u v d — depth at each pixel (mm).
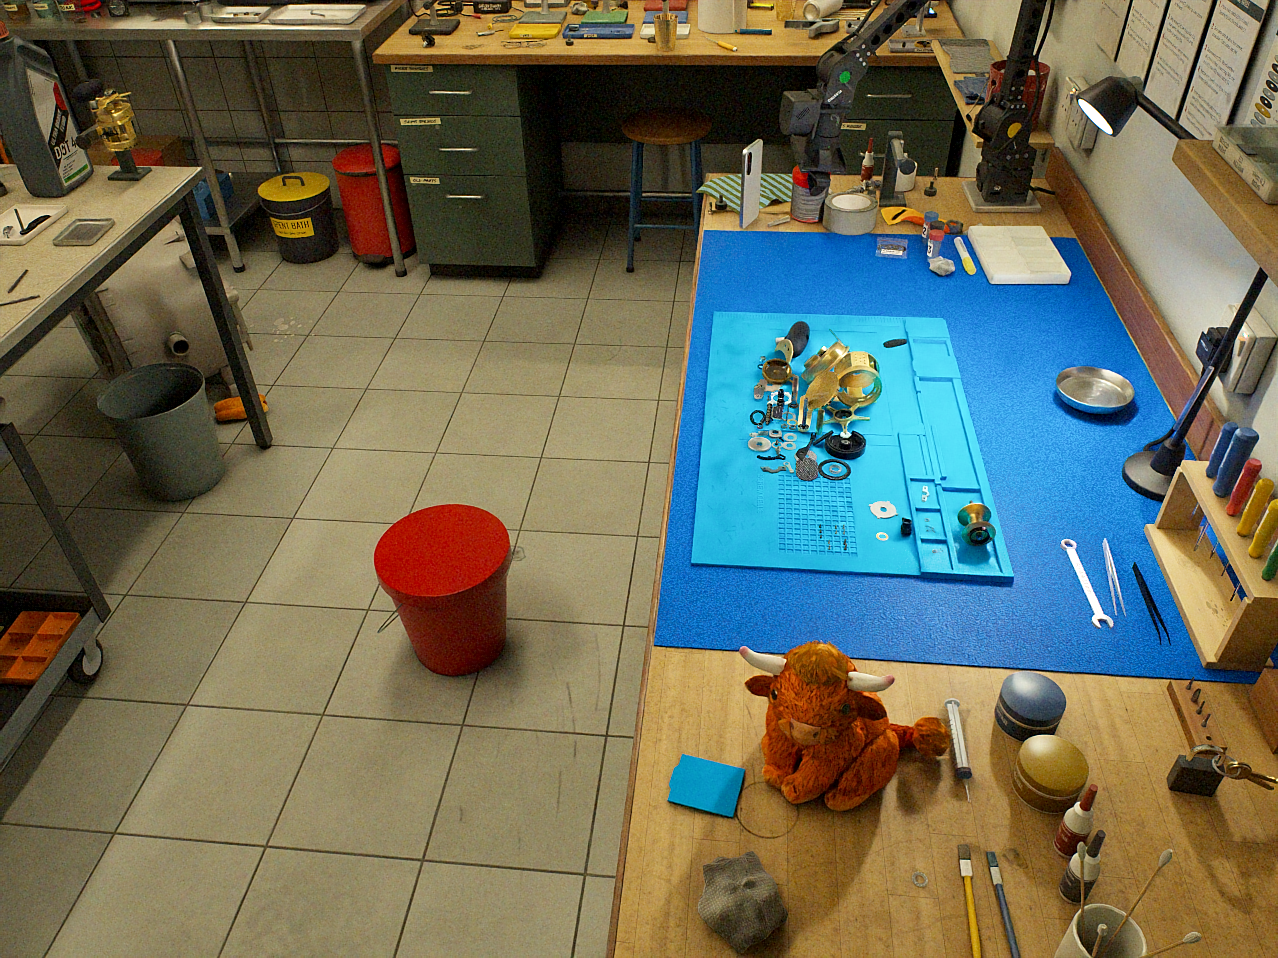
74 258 1961
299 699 2090
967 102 2336
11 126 2097
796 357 1592
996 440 1413
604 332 3236
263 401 2914
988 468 1364
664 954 858
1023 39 1838
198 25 3094
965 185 2088
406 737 2007
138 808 1895
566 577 2353
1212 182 1014
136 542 2493
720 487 1341
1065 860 915
